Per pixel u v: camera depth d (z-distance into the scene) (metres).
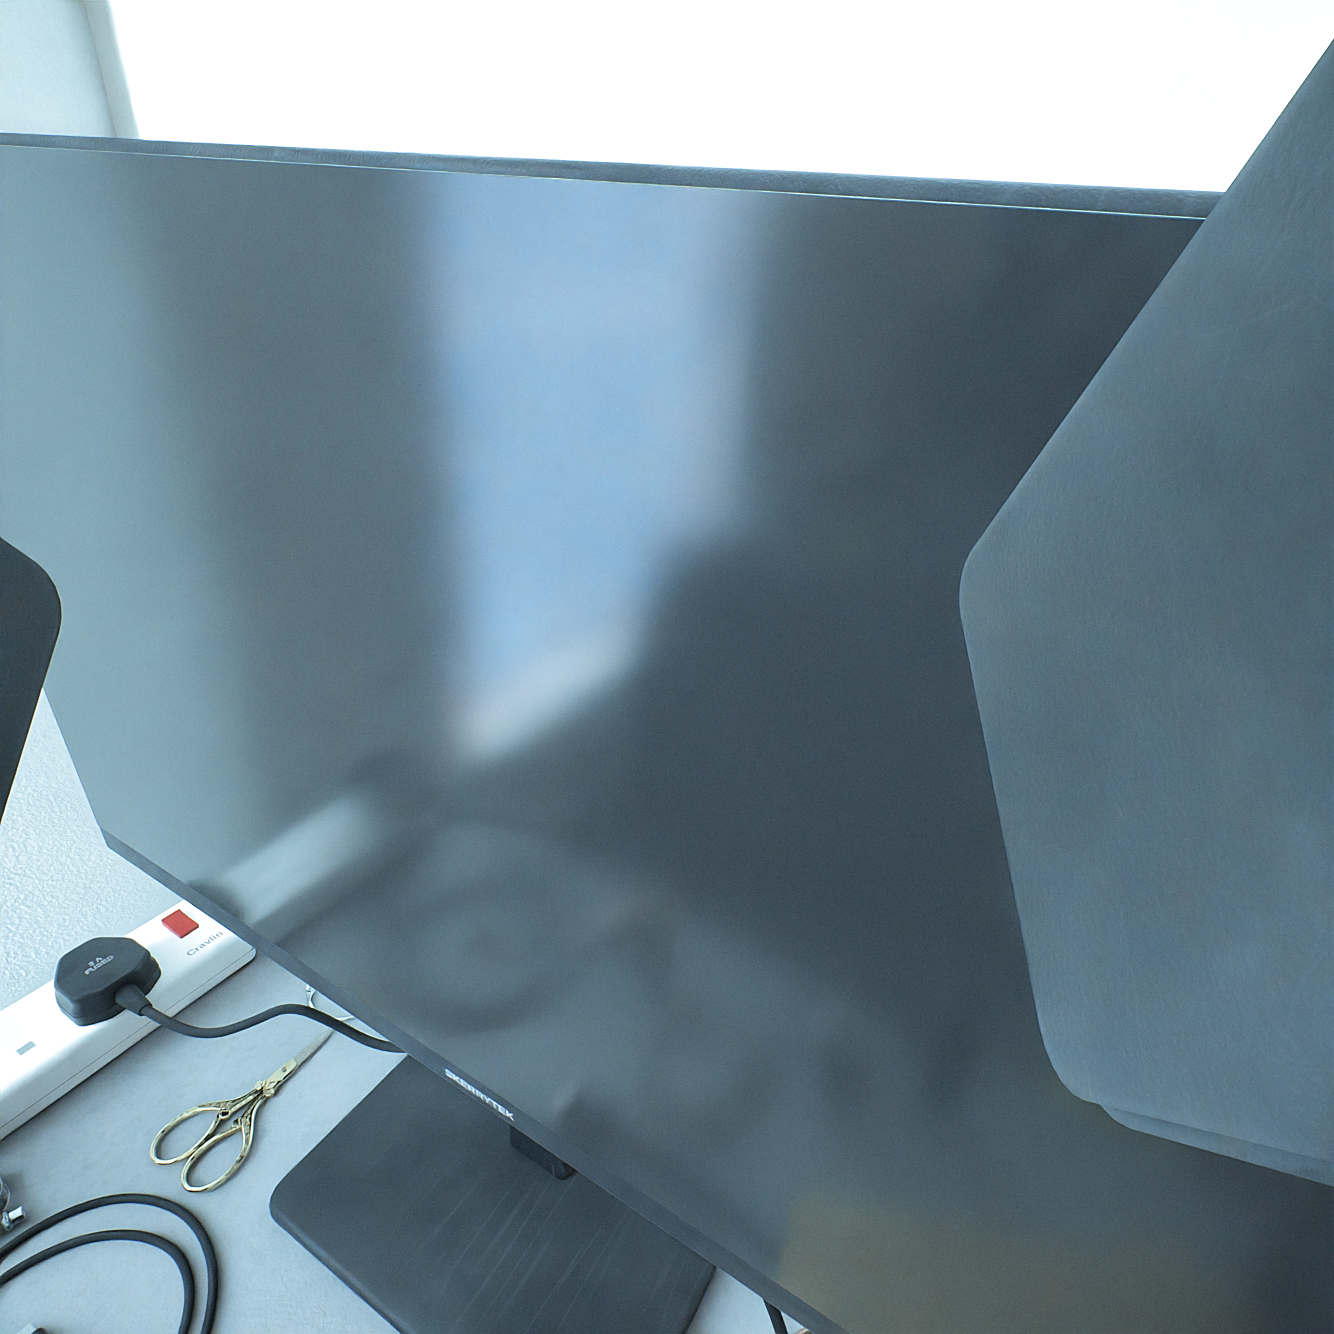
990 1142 0.197
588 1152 0.311
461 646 0.221
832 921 0.193
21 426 0.298
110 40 0.392
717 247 0.139
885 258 0.126
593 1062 0.280
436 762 0.251
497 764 0.235
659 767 0.201
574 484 0.177
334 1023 0.437
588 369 0.163
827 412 0.141
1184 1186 0.172
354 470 0.213
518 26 0.287
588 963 0.255
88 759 0.415
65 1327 0.361
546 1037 0.290
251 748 0.314
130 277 0.227
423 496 0.204
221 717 0.316
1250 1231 0.168
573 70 0.283
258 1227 0.403
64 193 0.226
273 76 0.351
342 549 0.230
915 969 0.186
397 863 0.292
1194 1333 0.189
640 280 0.149
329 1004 0.521
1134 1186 0.179
